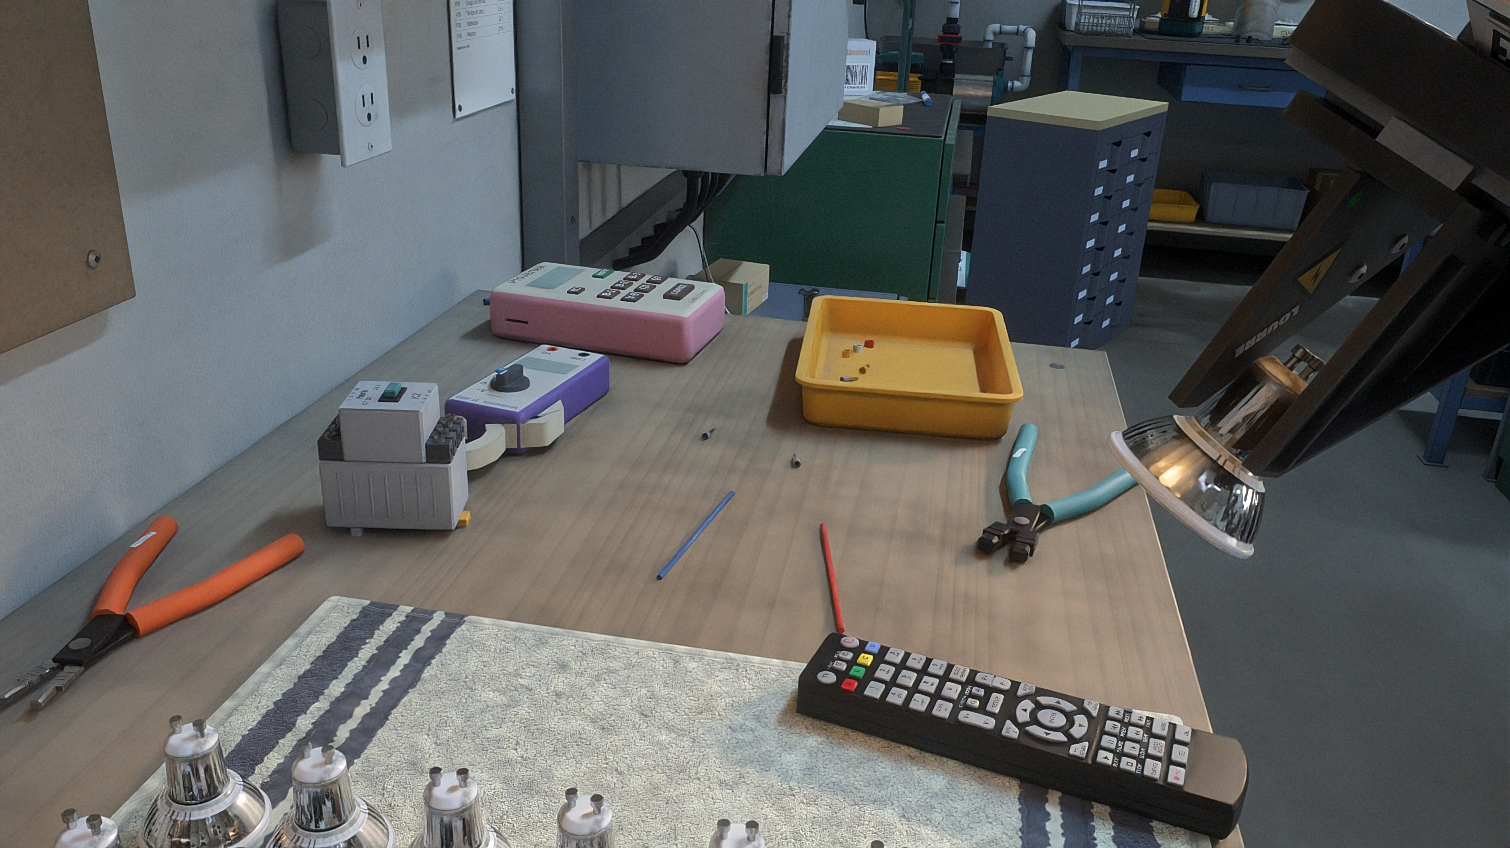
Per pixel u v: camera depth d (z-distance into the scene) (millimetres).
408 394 699
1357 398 308
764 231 2210
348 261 933
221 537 701
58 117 593
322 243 891
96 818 404
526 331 1032
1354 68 280
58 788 497
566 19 1213
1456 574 2513
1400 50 272
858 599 668
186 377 747
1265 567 2506
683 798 503
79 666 562
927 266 2179
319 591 650
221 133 754
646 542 718
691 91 1301
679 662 596
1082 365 1053
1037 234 3485
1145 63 4868
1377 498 2849
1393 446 3157
